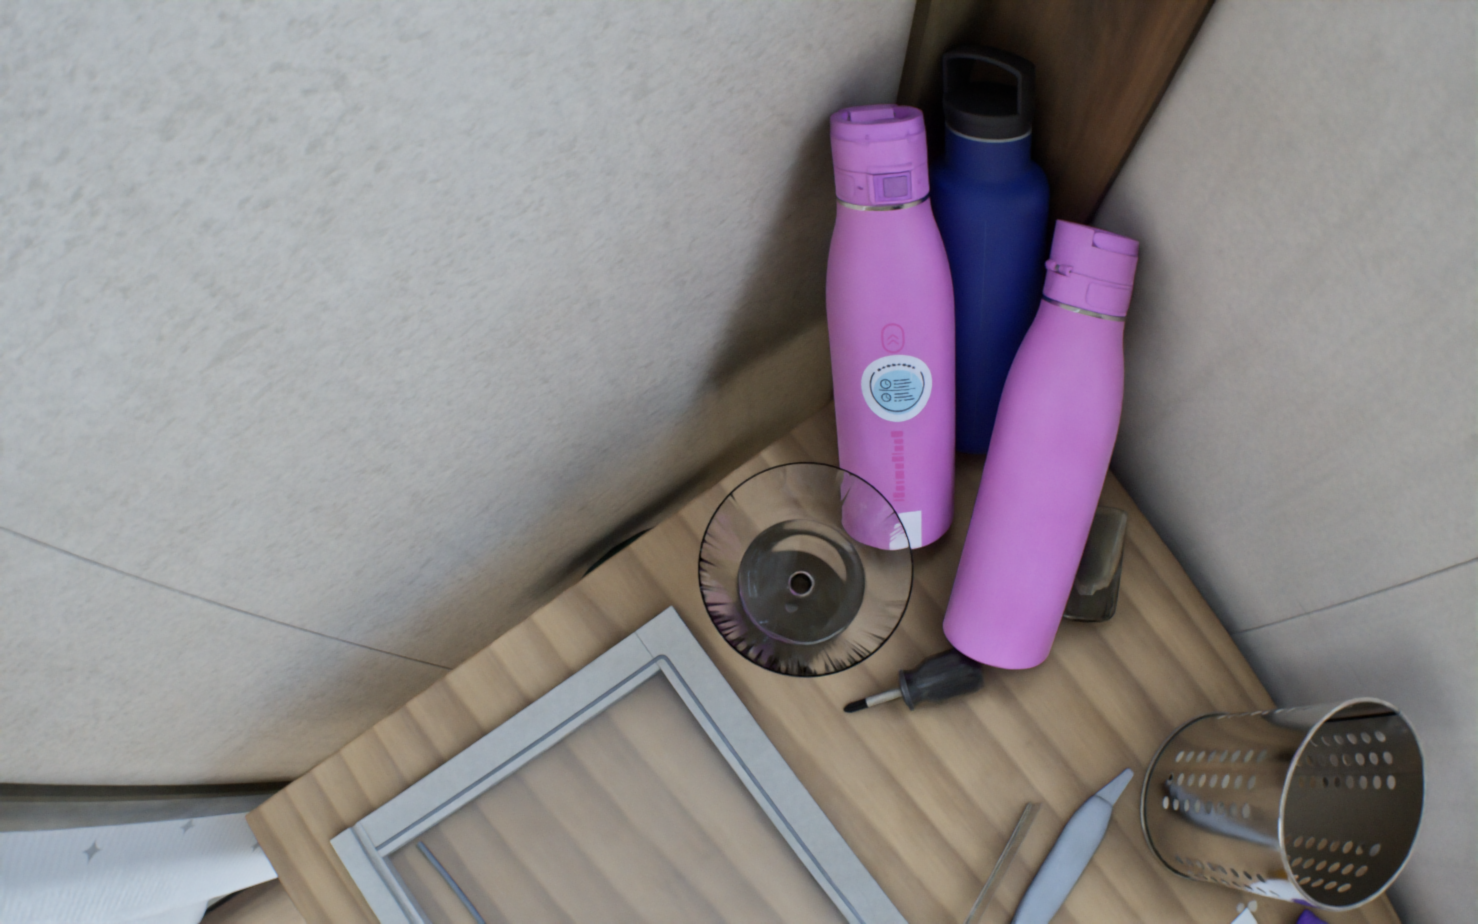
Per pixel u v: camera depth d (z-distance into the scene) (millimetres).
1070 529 475
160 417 301
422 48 250
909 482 514
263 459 373
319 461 408
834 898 514
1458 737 372
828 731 557
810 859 522
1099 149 415
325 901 529
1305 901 345
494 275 383
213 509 375
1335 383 363
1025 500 474
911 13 402
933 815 537
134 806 561
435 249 340
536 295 419
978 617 508
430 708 569
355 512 475
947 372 487
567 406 545
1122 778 527
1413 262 278
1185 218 403
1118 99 378
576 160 351
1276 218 343
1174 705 548
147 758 541
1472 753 362
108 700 437
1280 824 355
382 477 464
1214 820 425
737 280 549
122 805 543
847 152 425
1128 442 581
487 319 408
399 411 422
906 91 458
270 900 1137
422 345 390
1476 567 316
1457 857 403
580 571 871
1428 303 281
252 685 569
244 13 194
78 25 158
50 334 228
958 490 599
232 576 435
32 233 195
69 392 253
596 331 489
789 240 546
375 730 565
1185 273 429
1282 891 362
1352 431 368
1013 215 444
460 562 643
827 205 537
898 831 535
